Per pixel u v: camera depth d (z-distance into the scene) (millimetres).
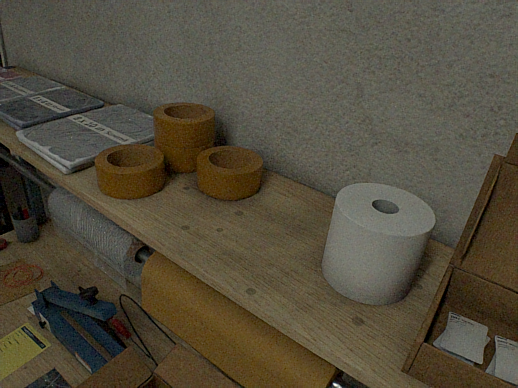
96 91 1022
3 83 1008
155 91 874
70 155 681
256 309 455
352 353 404
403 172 591
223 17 687
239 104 739
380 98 570
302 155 694
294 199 662
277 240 561
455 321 428
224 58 720
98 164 610
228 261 514
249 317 649
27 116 821
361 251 436
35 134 745
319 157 674
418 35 506
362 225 424
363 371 387
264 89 691
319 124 650
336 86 606
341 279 470
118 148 664
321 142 660
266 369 616
